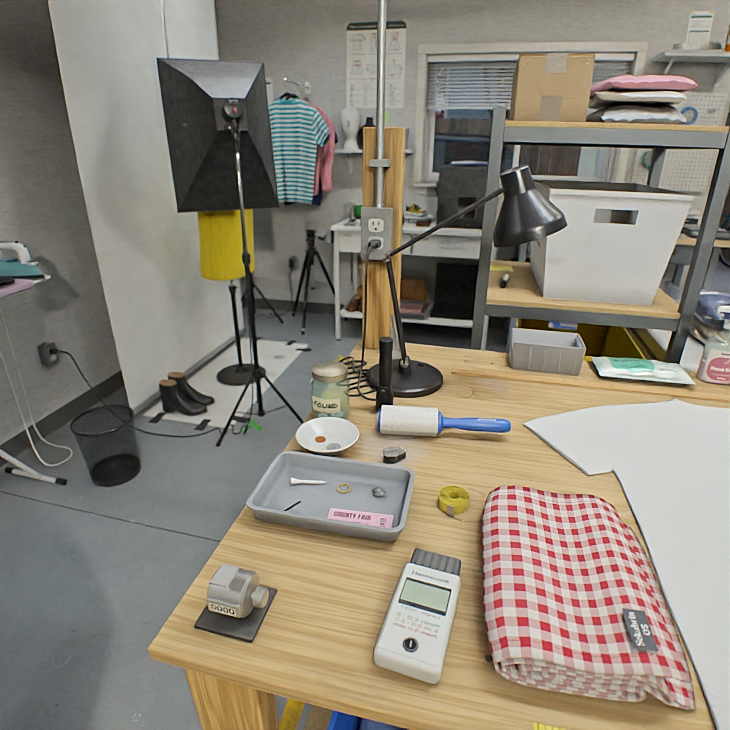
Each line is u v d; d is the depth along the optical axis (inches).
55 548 68.44
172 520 74.38
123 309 95.36
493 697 17.38
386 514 26.33
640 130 40.36
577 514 24.06
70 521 73.66
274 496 27.66
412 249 129.42
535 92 43.60
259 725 20.98
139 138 94.06
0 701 48.17
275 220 158.71
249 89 80.32
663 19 112.81
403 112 136.22
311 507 26.82
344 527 24.54
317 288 165.04
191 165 83.68
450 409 37.33
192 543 70.03
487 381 41.84
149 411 105.22
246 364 126.32
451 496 27.52
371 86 135.36
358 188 148.06
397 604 20.01
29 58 82.32
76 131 78.97
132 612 59.04
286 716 48.01
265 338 146.53
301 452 31.98
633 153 126.42
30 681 50.37
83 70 78.57
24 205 85.56
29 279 74.47
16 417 88.69
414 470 30.23
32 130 85.08
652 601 19.10
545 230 32.13
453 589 20.70
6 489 80.33
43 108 86.66
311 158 131.47
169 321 110.68
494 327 155.43
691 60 112.77
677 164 124.06
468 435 33.94
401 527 24.00
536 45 121.31
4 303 83.95
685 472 29.55
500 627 18.26
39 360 92.60
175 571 65.20
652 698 17.14
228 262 103.47
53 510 75.85
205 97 77.57
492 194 33.83
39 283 90.73
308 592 21.77
